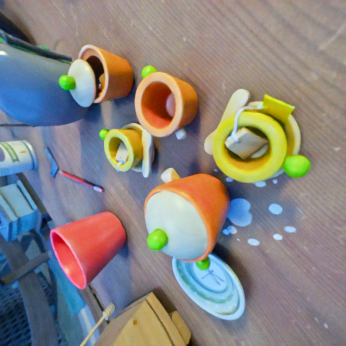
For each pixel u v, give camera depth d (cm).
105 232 31.8
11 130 58.2
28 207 208.7
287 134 14.3
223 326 26.6
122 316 36.2
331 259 16.2
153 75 16.3
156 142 23.9
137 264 36.3
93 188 36.3
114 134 22.3
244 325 24.2
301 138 14.6
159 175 25.4
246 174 14.3
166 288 32.7
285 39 13.6
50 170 48.3
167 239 14.6
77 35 26.8
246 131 13.4
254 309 22.5
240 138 13.9
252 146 14.5
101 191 34.9
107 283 49.3
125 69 21.2
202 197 15.1
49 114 23.5
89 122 31.6
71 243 27.5
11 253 240.1
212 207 15.2
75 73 20.0
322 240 16.0
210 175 19.9
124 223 34.6
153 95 18.5
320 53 13.0
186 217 14.1
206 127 19.1
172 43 18.6
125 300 45.4
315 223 15.8
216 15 15.7
